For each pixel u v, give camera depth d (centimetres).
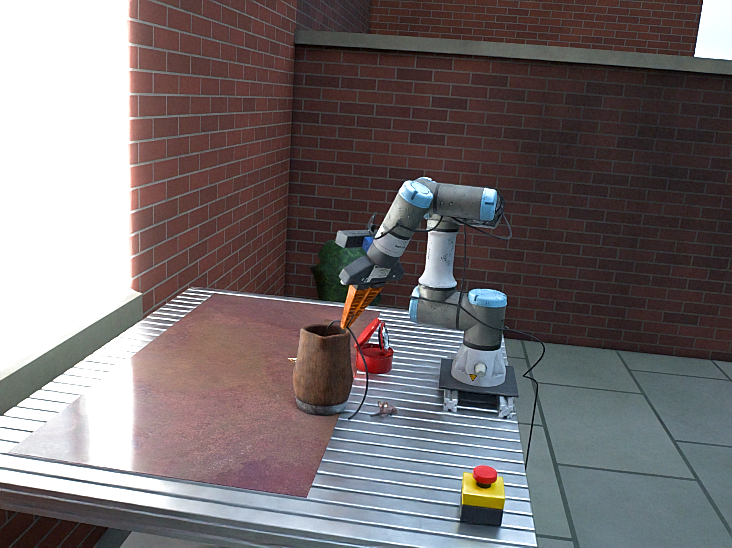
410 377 170.6
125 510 111.2
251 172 355.7
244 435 135.8
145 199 233.4
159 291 253.1
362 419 146.5
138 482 117.1
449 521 112.7
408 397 159.0
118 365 165.6
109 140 208.8
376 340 194.8
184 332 189.7
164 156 245.4
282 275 449.6
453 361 164.9
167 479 119.4
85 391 149.7
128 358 169.8
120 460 123.3
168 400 148.3
